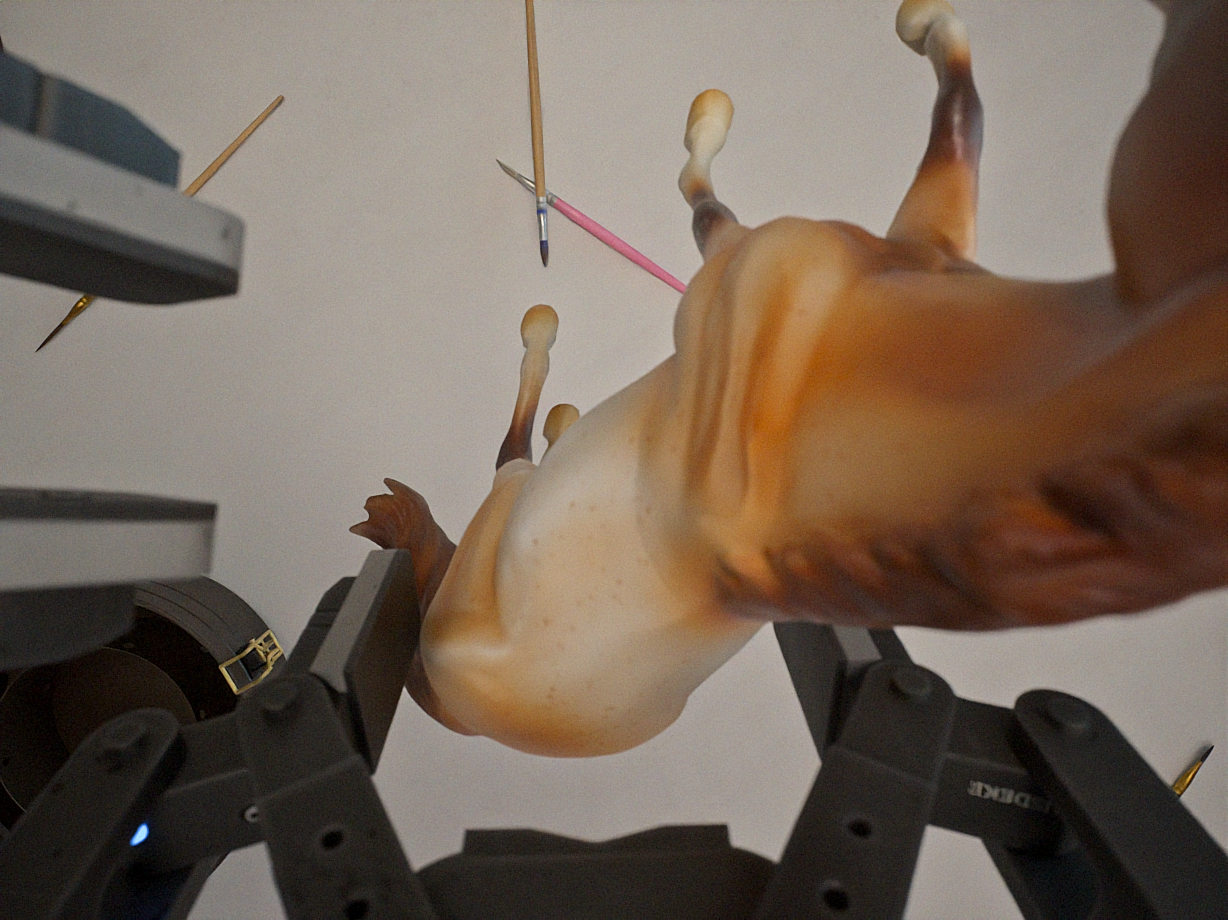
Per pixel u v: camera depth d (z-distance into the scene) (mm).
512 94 480
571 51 480
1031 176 507
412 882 72
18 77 56
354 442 495
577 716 124
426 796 522
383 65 474
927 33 144
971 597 60
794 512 82
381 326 489
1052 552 52
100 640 62
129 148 63
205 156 472
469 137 481
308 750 94
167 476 490
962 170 121
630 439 112
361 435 495
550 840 83
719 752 533
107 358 480
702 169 164
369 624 119
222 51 467
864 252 97
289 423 491
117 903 96
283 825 78
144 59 464
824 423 80
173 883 98
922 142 500
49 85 58
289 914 69
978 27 495
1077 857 99
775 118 492
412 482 500
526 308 494
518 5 475
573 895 76
